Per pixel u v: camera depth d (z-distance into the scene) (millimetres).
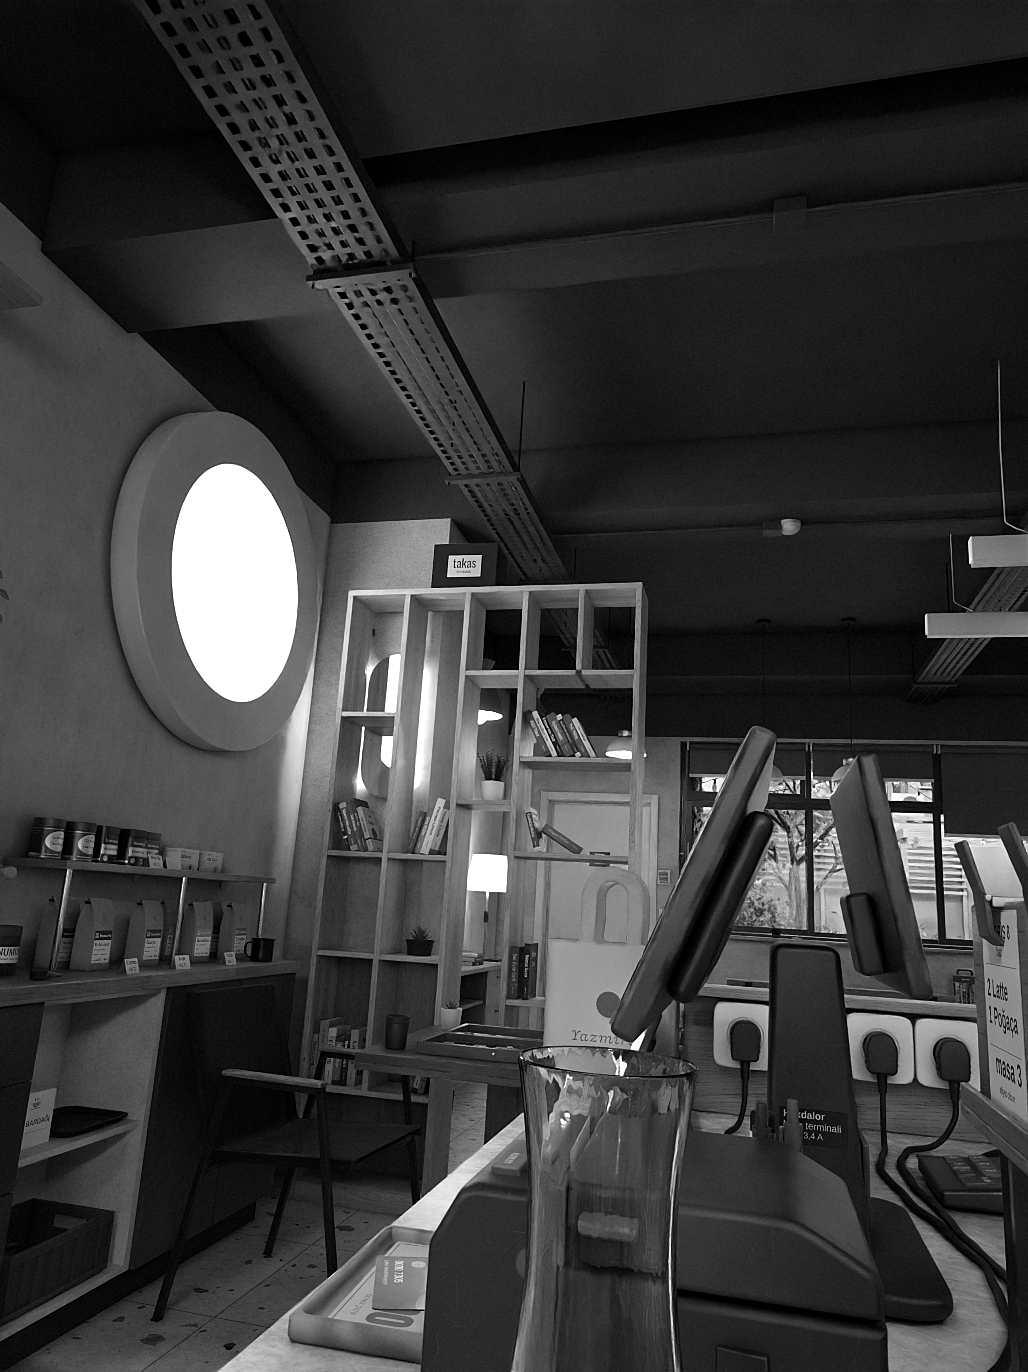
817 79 1992
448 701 4362
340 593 4439
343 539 4505
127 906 3064
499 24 1911
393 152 2255
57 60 2441
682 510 4153
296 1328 532
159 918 2935
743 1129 1139
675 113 2268
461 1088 5874
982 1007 563
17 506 2603
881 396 3759
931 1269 657
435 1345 396
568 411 4014
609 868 1276
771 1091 723
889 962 715
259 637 3683
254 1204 3317
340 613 4413
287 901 4124
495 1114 2641
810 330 3367
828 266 3034
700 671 7000
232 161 2587
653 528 4366
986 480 3824
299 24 1937
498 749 7582
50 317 2725
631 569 5821
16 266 2599
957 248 2919
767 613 6501
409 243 2565
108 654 2973
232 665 3491
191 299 2867
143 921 2870
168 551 3097
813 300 3204
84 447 2865
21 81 2512
